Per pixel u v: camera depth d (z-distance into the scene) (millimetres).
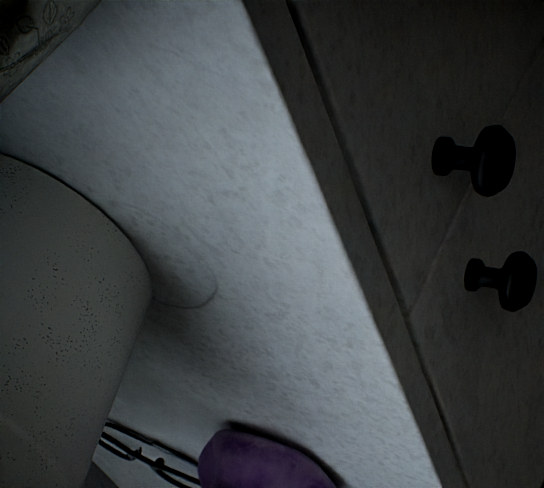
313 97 342
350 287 407
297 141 340
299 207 373
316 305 432
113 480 854
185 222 420
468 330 531
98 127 386
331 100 354
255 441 580
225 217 403
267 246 408
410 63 402
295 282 423
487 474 618
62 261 420
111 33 333
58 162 424
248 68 318
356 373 472
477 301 534
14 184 424
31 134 413
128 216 438
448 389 523
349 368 471
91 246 433
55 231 422
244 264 429
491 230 529
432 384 505
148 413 658
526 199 571
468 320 528
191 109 350
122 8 320
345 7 348
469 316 528
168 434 678
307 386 510
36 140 416
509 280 489
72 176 429
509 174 436
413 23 397
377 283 418
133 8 318
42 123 402
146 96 355
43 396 401
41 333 404
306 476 580
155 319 521
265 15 306
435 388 508
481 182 427
